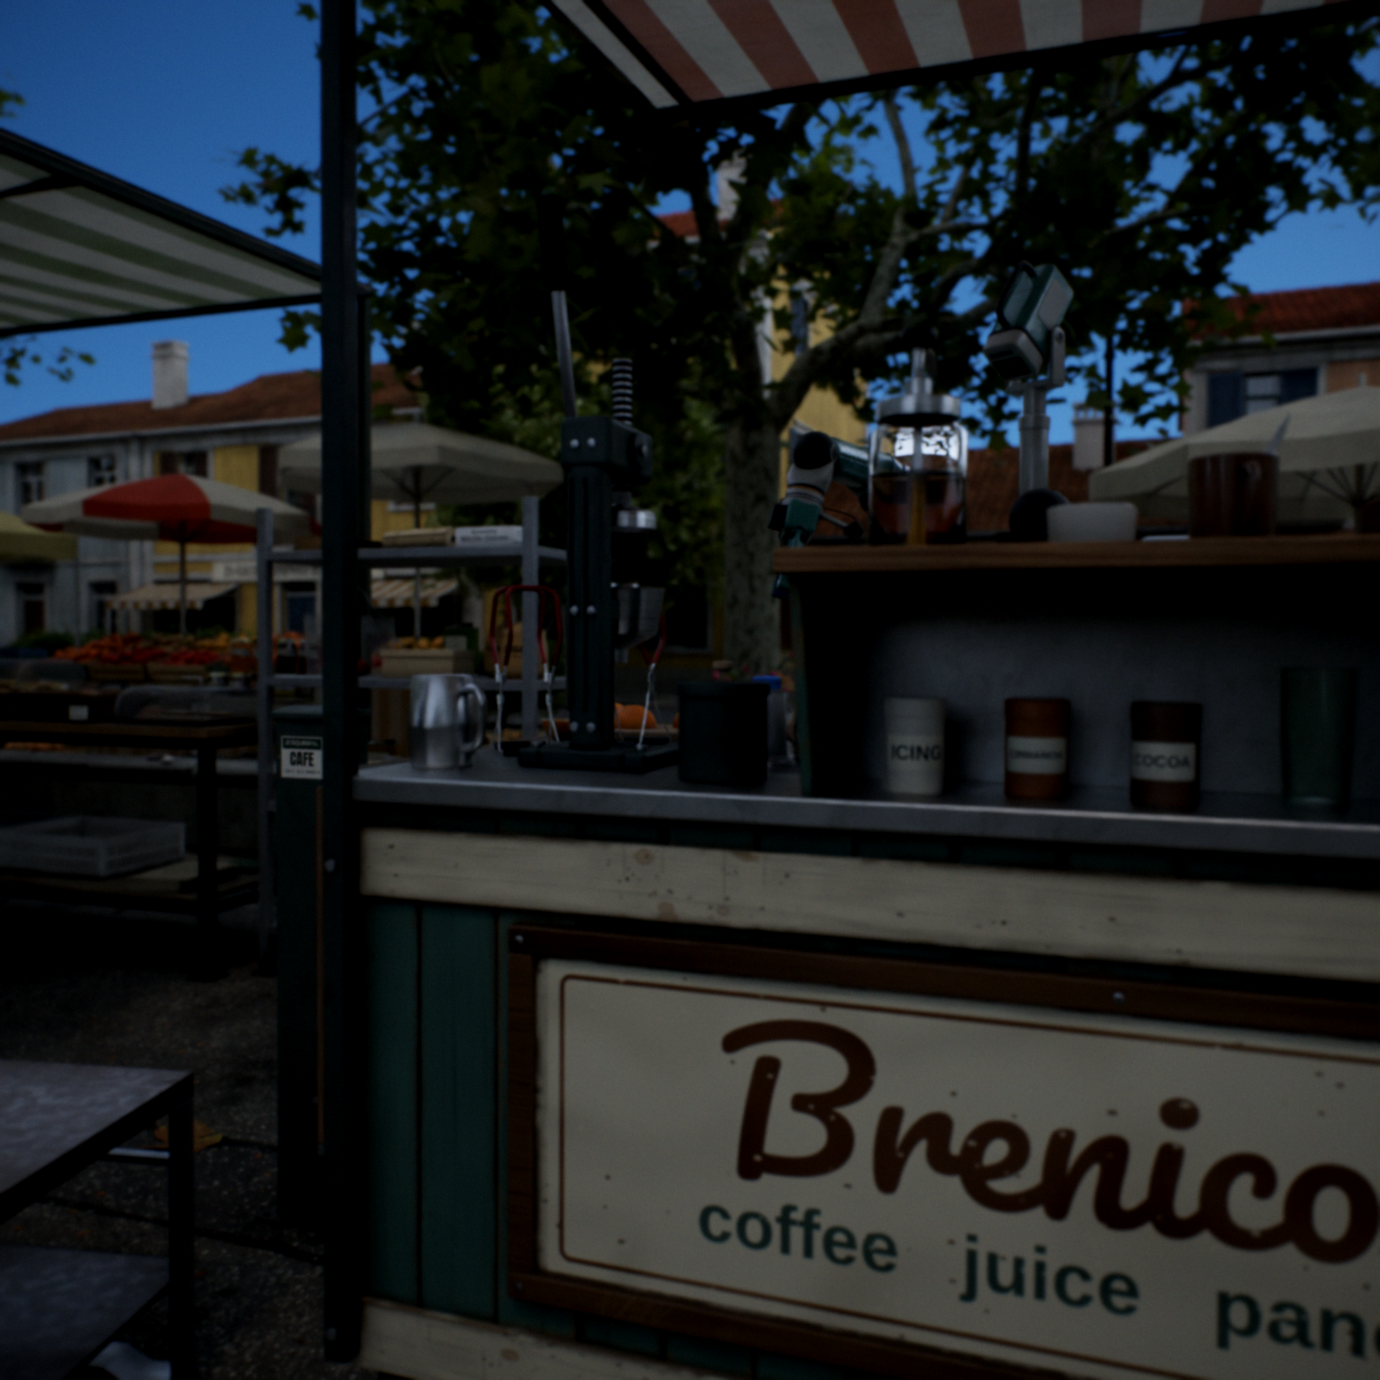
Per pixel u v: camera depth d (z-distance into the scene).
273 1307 1.887
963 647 1.301
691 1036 1.214
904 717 1.178
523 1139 1.269
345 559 1.309
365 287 4.252
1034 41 2.176
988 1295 1.122
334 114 1.294
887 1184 1.151
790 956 1.167
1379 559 0.925
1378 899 1.009
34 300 4.330
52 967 3.846
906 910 1.141
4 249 3.601
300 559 3.692
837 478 1.977
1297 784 1.196
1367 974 1.013
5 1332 1.539
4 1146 1.455
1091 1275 1.090
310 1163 2.160
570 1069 1.260
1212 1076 1.053
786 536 1.884
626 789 1.216
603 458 1.398
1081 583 1.221
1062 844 1.105
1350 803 1.134
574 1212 1.262
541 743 1.450
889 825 1.126
